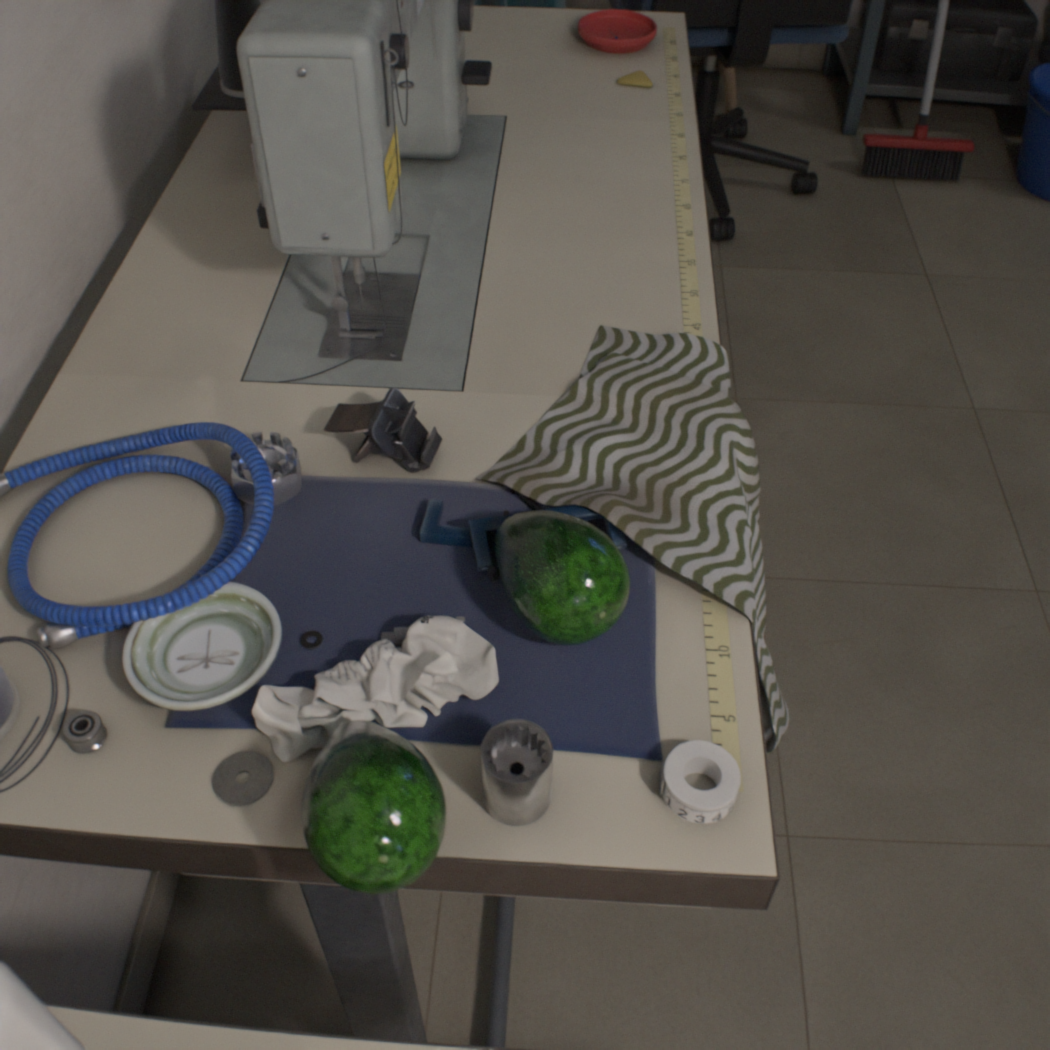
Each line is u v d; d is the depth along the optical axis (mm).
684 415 831
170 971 1279
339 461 806
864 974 1284
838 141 2755
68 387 865
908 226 2470
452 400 857
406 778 532
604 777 622
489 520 729
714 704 657
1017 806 1441
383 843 517
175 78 1244
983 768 1483
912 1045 1222
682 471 793
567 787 617
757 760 631
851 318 2217
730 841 595
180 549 743
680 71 1285
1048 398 2043
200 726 642
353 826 516
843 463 1912
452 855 588
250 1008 1251
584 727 643
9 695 639
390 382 872
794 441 1952
